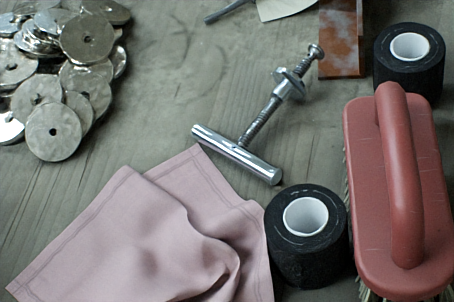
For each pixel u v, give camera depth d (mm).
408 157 426
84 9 676
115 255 536
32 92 625
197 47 664
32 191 591
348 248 491
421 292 426
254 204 510
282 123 592
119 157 598
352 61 615
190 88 633
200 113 613
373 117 510
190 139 597
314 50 599
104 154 603
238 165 573
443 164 541
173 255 516
